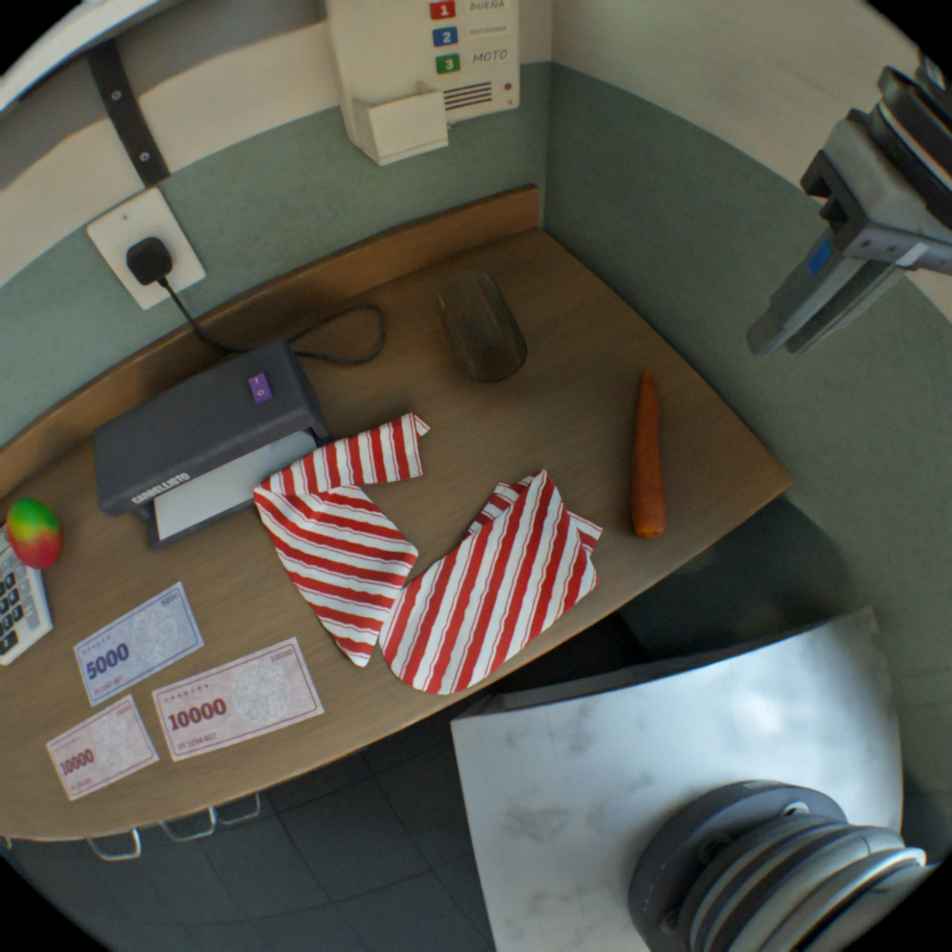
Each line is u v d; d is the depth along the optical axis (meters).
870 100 0.158
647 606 0.944
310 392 0.412
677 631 0.857
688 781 0.291
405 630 0.353
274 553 0.388
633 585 0.361
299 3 0.237
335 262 0.472
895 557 0.322
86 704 0.323
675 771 0.296
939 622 0.284
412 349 0.480
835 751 0.283
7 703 0.312
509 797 0.297
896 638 0.343
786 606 0.507
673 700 0.321
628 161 0.394
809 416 0.364
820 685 0.311
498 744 0.316
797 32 0.162
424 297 0.515
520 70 0.383
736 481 0.396
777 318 0.202
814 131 0.216
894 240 0.115
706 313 0.422
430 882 0.900
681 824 0.258
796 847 0.169
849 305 0.179
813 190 0.134
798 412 0.374
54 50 0.052
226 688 0.335
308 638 0.354
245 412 0.350
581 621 0.351
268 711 0.327
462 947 0.796
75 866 0.782
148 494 0.337
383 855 0.938
